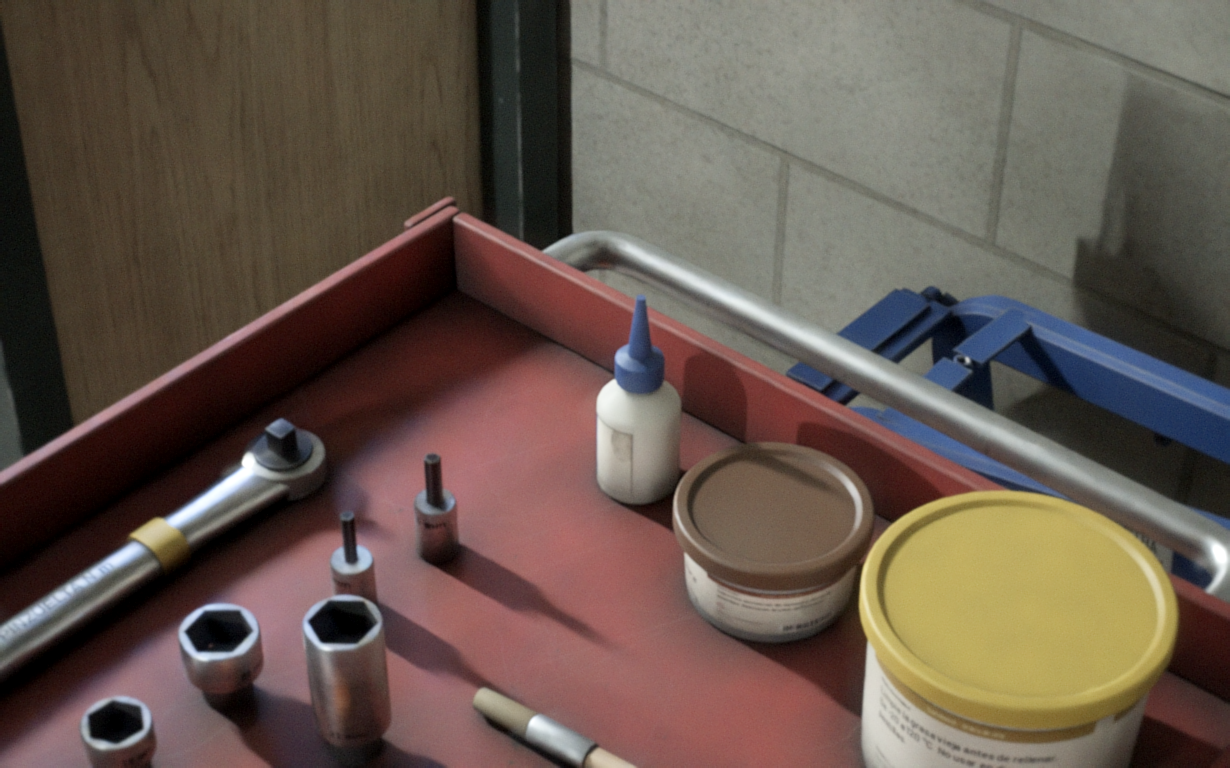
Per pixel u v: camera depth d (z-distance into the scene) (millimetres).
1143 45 1482
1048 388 1693
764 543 797
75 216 1574
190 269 1694
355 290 939
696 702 788
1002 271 1669
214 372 888
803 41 1696
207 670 760
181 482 883
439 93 1844
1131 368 1299
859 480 824
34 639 788
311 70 1708
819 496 819
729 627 813
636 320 835
